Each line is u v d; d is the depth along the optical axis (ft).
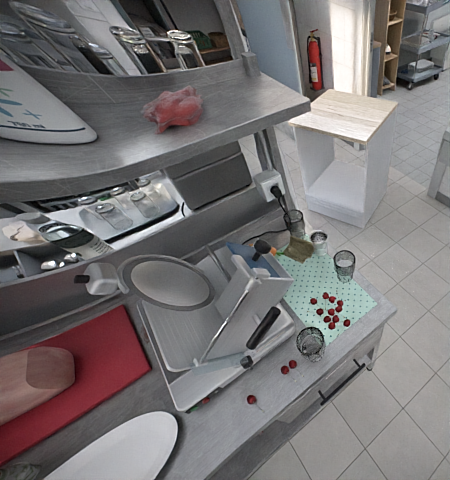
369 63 8.099
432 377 5.345
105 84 2.059
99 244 3.097
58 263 3.479
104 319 2.977
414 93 13.279
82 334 2.888
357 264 7.036
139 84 2.130
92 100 2.071
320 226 7.908
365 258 7.154
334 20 7.941
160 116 1.853
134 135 1.871
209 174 3.838
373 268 6.950
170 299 2.438
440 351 5.648
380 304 3.075
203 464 2.237
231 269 3.050
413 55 14.405
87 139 1.772
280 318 2.686
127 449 2.318
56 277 2.816
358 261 7.096
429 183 9.024
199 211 3.308
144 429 2.376
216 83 2.404
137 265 2.541
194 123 1.970
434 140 10.629
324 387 3.040
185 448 2.303
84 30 7.531
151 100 2.192
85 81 2.023
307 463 4.554
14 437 2.460
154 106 1.840
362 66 8.006
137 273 2.453
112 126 1.926
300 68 7.949
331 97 6.760
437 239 7.520
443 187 8.071
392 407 5.040
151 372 2.673
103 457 2.315
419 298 6.401
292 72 8.328
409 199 8.563
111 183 1.679
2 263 3.470
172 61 14.202
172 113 1.896
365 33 7.424
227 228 3.718
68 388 2.602
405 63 14.385
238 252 2.151
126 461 2.279
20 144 1.709
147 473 2.220
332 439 4.754
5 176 1.537
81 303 3.102
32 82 1.640
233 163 3.970
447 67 15.061
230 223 3.698
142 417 2.388
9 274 3.407
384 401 5.102
